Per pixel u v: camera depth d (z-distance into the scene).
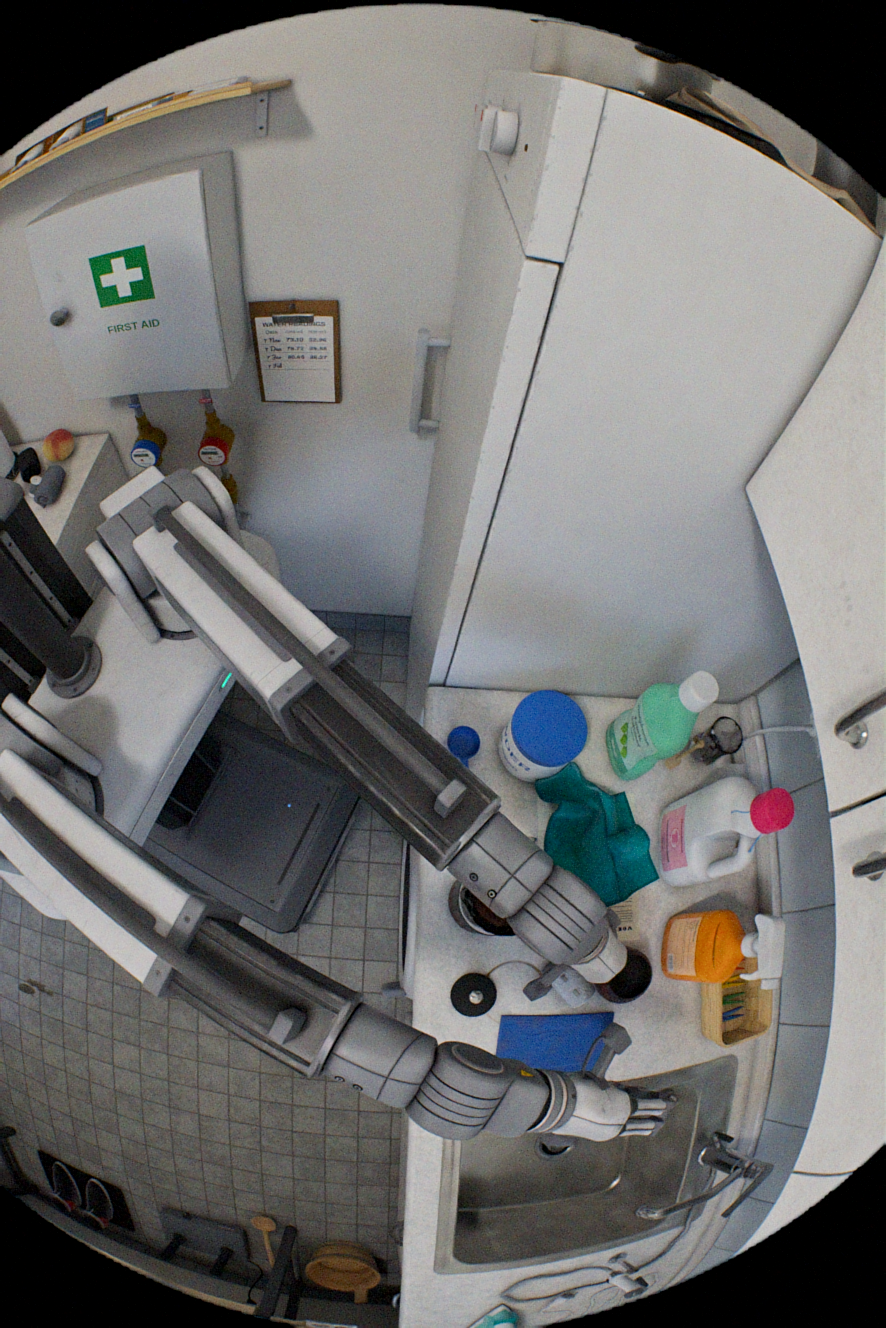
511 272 0.335
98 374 0.810
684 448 0.432
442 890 0.773
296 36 0.299
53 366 0.913
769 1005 0.643
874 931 0.244
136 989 1.380
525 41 0.322
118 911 0.337
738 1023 0.686
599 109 0.174
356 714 0.433
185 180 0.494
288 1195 1.114
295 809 1.426
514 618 0.714
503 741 0.836
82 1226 0.694
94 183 0.528
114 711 0.637
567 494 0.503
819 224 0.195
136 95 0.341
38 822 0.394
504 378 0.391
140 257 0.607
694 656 0.785
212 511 0.587
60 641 0.579
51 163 0.423
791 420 0.369
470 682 0.899
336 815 1.459
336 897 1.578
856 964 0.251
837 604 0.331
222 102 0.439
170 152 0.519
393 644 1.950
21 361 0.875
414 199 0.672
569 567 0.608
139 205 0.515
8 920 1.392
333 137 0.551
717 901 0.783
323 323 0.895
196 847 1.356
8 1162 0.755
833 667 0.335
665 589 0.633
